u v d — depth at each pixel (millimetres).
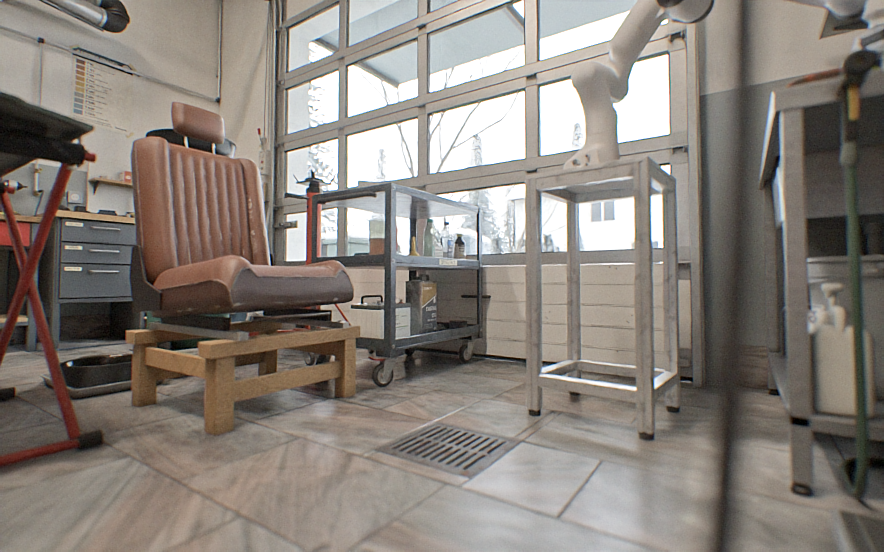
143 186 1689
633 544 771
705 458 1144
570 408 1586
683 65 2030
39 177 3256
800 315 955
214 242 1845
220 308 1356
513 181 2499
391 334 1863
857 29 1618
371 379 2040
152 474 1044
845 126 894
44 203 3277
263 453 1170
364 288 3132
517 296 2466
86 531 807
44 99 3287
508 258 2504
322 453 1171
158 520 844
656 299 2068
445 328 2583
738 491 180
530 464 1104
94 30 3550
